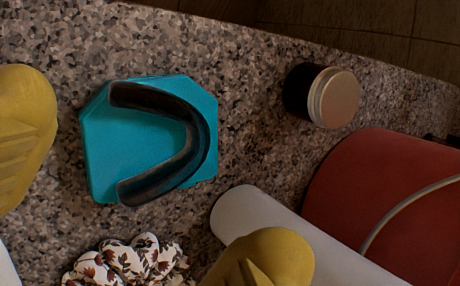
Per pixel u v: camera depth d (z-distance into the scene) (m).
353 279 0.163
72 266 0.219
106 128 0.191
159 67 0.221
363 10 0.863
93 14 0.194
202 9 1.144
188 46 0.227
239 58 0.248
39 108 0.066
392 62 0.786
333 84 0.242
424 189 0.208
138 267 0.214
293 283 0.064
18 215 0.194
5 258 0.186
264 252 0.068
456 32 0.640
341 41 0.922
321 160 0.314
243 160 0.270
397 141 0.287
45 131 0.068
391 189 0.247
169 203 0.246
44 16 0.180
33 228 0.201
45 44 0.184
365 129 0.324
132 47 0.210
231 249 0.074
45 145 0.070
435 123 0.421
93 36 0.197
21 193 0.070
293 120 0.286
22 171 0.068
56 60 0.189
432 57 0.694
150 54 0.216
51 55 0.187
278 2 1.149
